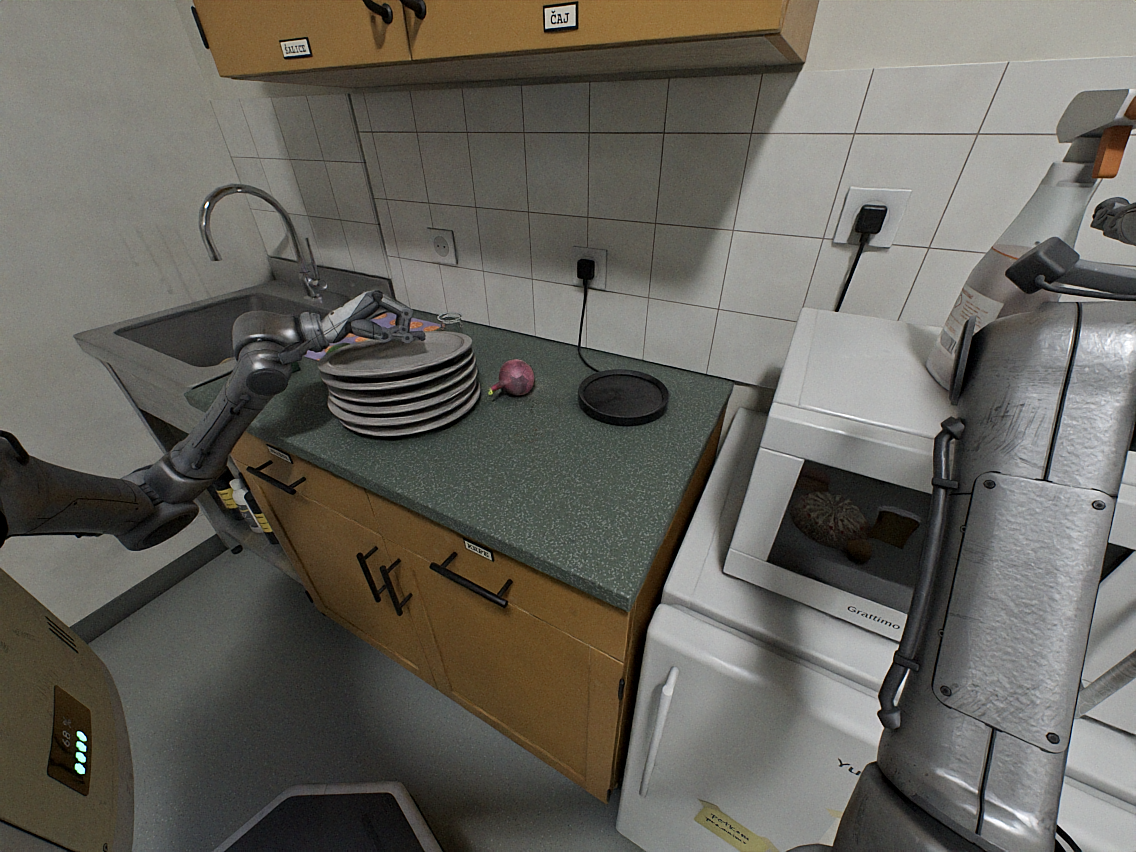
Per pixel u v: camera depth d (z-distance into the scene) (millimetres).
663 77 748
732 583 586
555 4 511
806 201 729
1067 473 195
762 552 534
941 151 626
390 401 723
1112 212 308
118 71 1130
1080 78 538
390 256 1257
